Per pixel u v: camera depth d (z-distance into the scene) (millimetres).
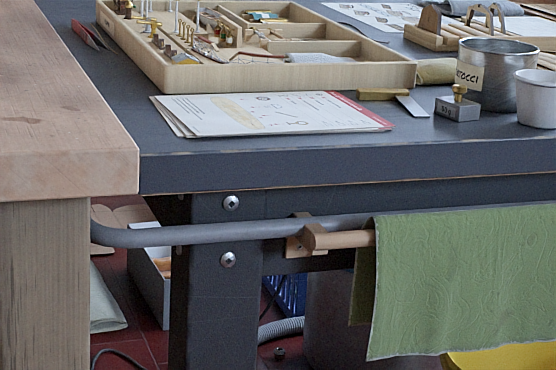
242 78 763
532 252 734
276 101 740
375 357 713
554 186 794
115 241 661
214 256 705
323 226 707
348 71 791
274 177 647
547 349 1623
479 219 713
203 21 979
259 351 1973
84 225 603
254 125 675
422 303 715
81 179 551
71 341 626
